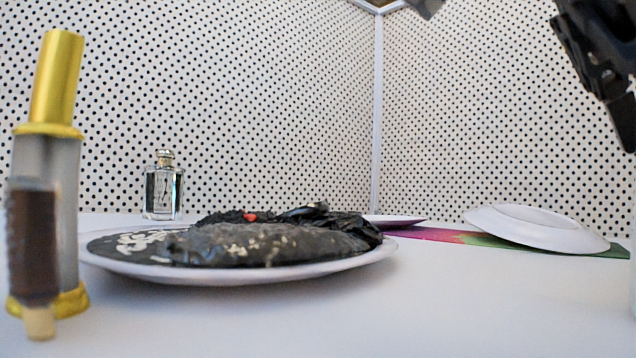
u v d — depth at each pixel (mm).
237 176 778
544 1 640
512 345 128
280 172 853
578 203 598
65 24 514
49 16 490
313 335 144
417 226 701
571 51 180
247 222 310
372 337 144
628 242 462
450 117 865
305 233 249
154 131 652
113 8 572
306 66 895
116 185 606
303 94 891
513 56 718
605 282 219
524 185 700
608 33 109
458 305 189
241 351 123
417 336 144
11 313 110
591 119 576
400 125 1001
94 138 574
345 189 997
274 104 836
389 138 1034
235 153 773
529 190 690
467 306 186
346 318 168
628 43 110
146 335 125
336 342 138
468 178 819
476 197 799
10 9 436
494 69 760
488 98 776
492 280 248
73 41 129
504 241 477
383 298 204
